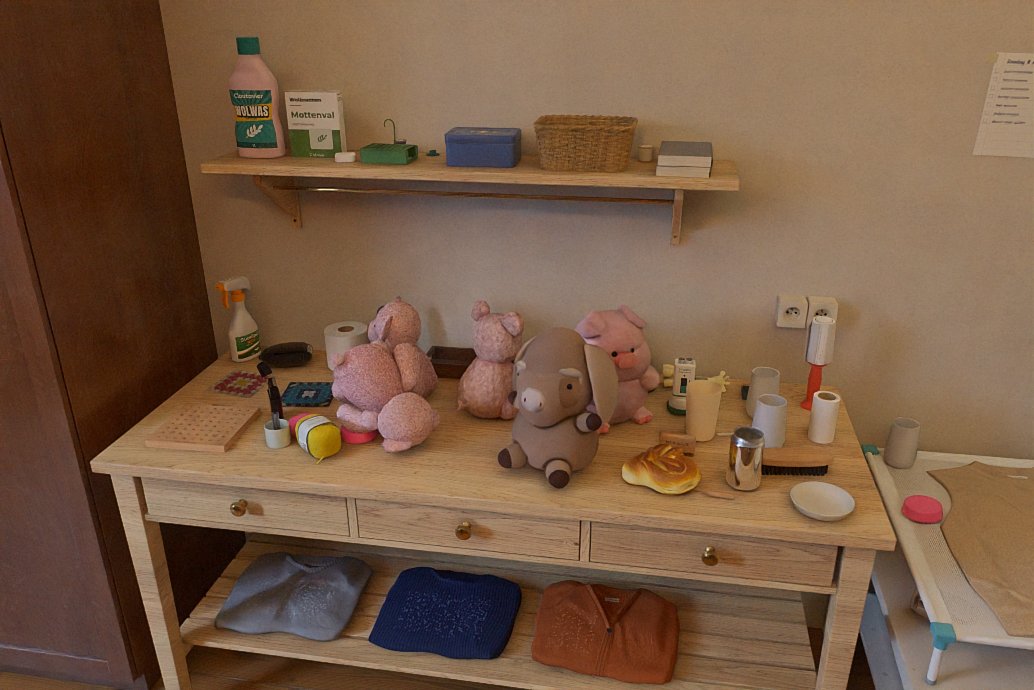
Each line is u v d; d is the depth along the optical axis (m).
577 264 2.064
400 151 1.861
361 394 1.746
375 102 1.991
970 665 1.580
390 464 1.723
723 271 2.007
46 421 1.781
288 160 1.925
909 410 2.065
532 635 2.035
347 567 2.213
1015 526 1.771
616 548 1.631
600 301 2.092
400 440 1.731
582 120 1.889
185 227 2.155
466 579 2.182
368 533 1.724
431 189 2.053
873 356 2.026
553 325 2.140
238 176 2.128
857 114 1.817
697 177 1.733
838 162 1.863
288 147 2.074
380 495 1.643
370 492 1.644
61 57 1.682
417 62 1.937
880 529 1.510
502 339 1.830
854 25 1.750
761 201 1.926
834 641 1.623
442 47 1.914
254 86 1.881
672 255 2.013
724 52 1.814
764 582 1.603
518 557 1.681
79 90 1.739
